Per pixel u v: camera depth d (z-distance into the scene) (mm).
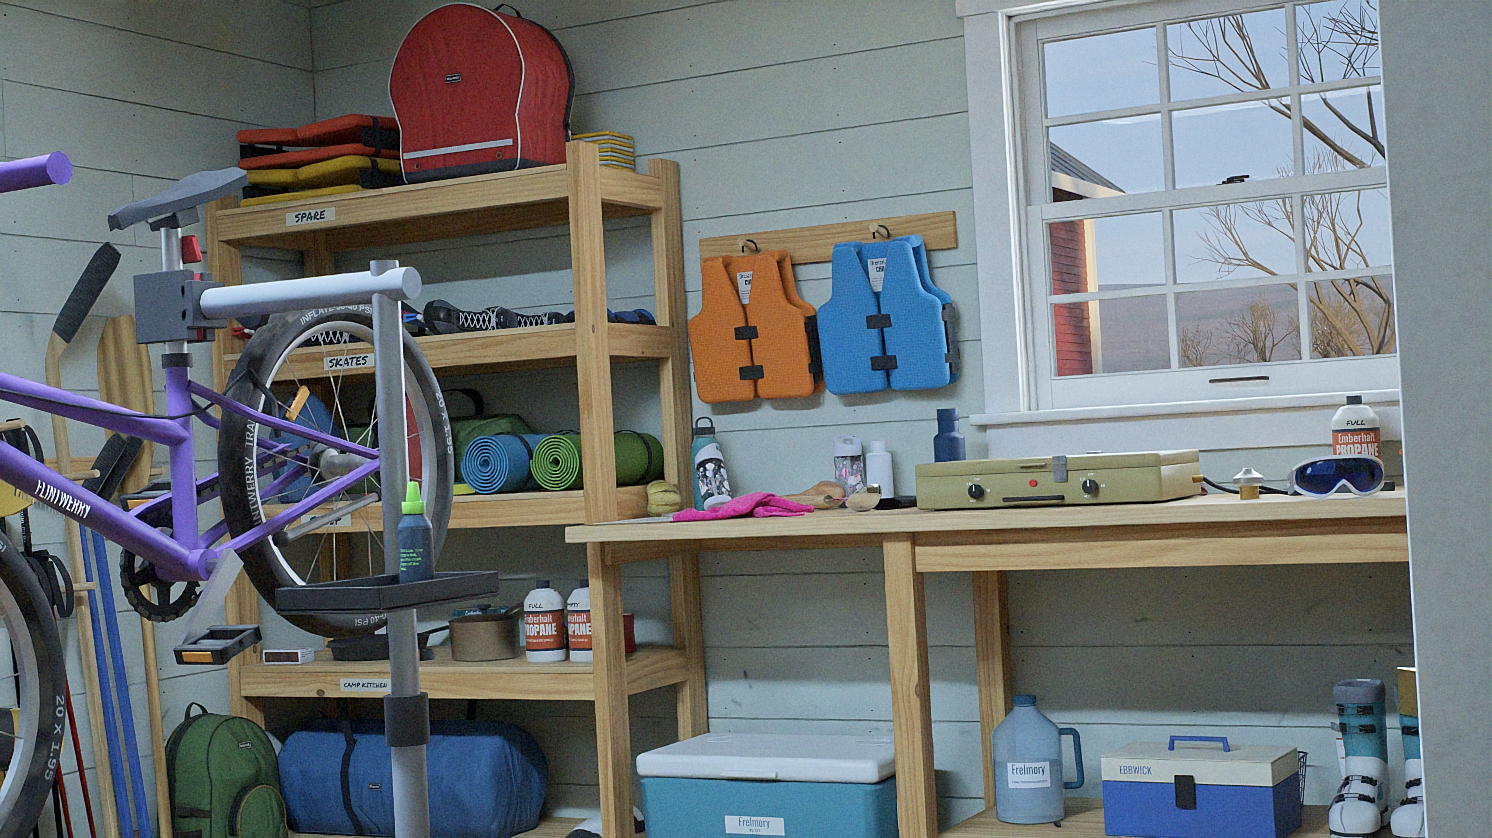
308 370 5100
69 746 4767
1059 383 4738
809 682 5003
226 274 5258
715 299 4963
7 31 4718
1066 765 4694
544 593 4872
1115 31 4713
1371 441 4218
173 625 5096
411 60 4960
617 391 5252
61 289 4823
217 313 2539
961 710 4815
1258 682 4484
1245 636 4496
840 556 4959
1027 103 4808
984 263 4755
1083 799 4595
